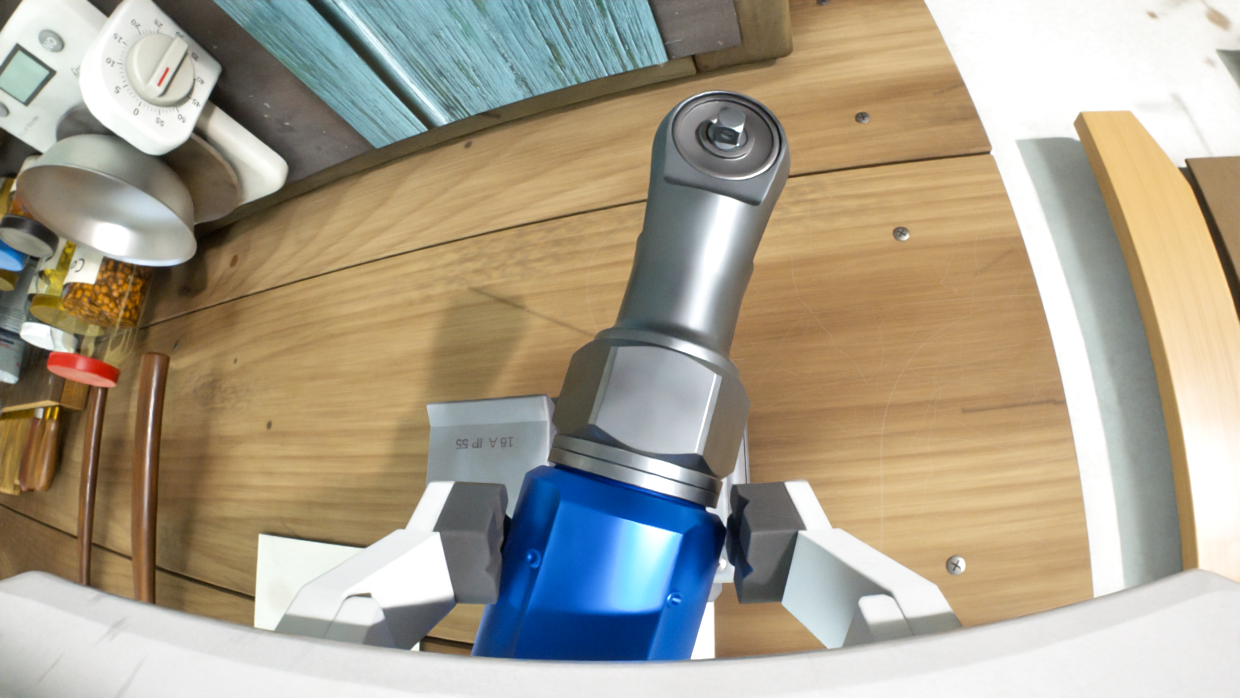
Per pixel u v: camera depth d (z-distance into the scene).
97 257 0.338
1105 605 0.052
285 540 0.298
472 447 0.215
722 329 0.107
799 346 0.241
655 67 0.297
